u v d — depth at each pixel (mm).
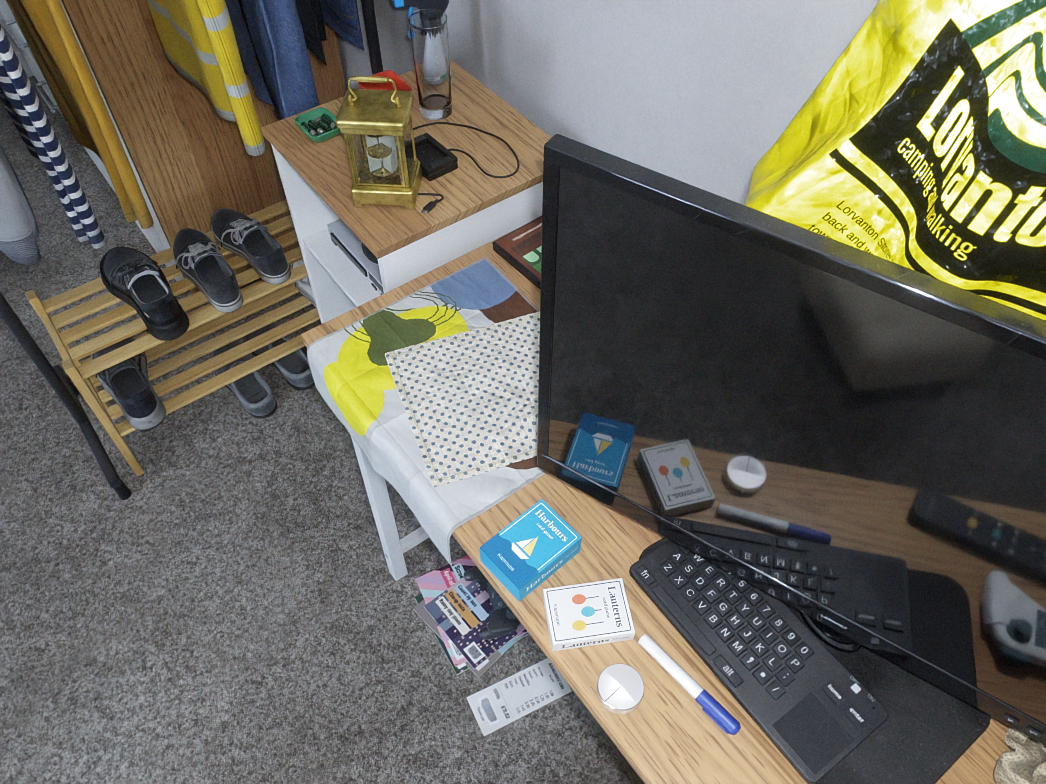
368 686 1627
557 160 640
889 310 564
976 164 613
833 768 825
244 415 2037
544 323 791
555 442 933
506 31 1441
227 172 2065
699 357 704
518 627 1683
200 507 1876
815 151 682
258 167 2110
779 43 986
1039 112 563
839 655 896
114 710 1599
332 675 1641
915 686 875
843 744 828
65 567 1785
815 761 818
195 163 1997
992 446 593
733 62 1058
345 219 1275
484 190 1313
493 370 1159
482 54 1541
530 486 1045
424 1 1368
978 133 601
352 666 1652
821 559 799
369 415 1112
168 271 1847
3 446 1979
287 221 1952
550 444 942
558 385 852
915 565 727
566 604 926
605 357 777
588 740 1565
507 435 1089
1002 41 560
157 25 1634
